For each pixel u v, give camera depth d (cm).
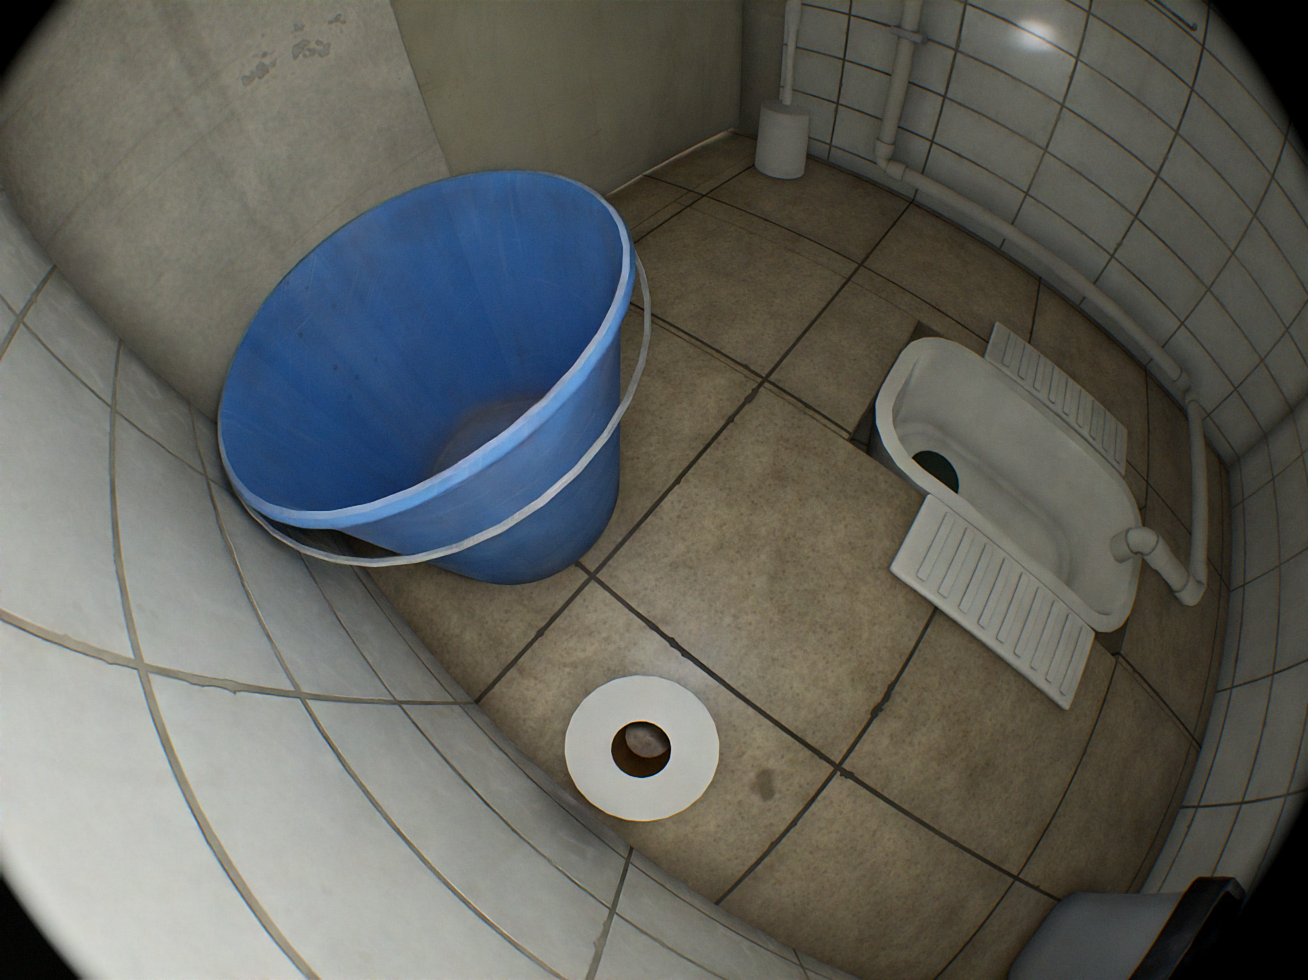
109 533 11.2
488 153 49.5
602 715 29.6
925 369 55.0
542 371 49.3
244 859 7.0
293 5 15.1
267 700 15.2
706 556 44.2
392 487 42.6
